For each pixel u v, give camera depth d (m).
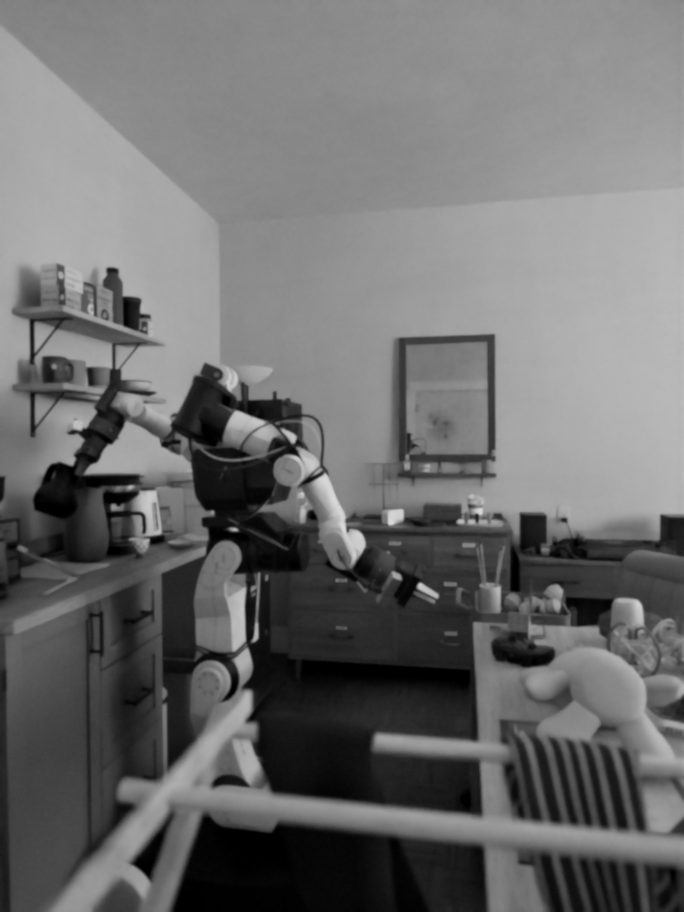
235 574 1.832
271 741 0.462
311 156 2.956
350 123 2.655
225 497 1.657
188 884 1.554
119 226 2.724
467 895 1.716
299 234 3.745
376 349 3.661
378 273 3.654
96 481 2.177
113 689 1.771
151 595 1.992
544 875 0.425
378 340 3.658
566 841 0.311
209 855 1.641
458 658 3.129
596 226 3.416
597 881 0.423
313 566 3.271
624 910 0.408
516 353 3.506
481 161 3.016
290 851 0.465
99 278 2.573
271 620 3.803
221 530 1.740
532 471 3.495
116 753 1.770
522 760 0.433
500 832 0.318
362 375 3.679
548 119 2.628
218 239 3.836
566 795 0.426
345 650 3.242
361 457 3.684
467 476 3.463
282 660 3.642
